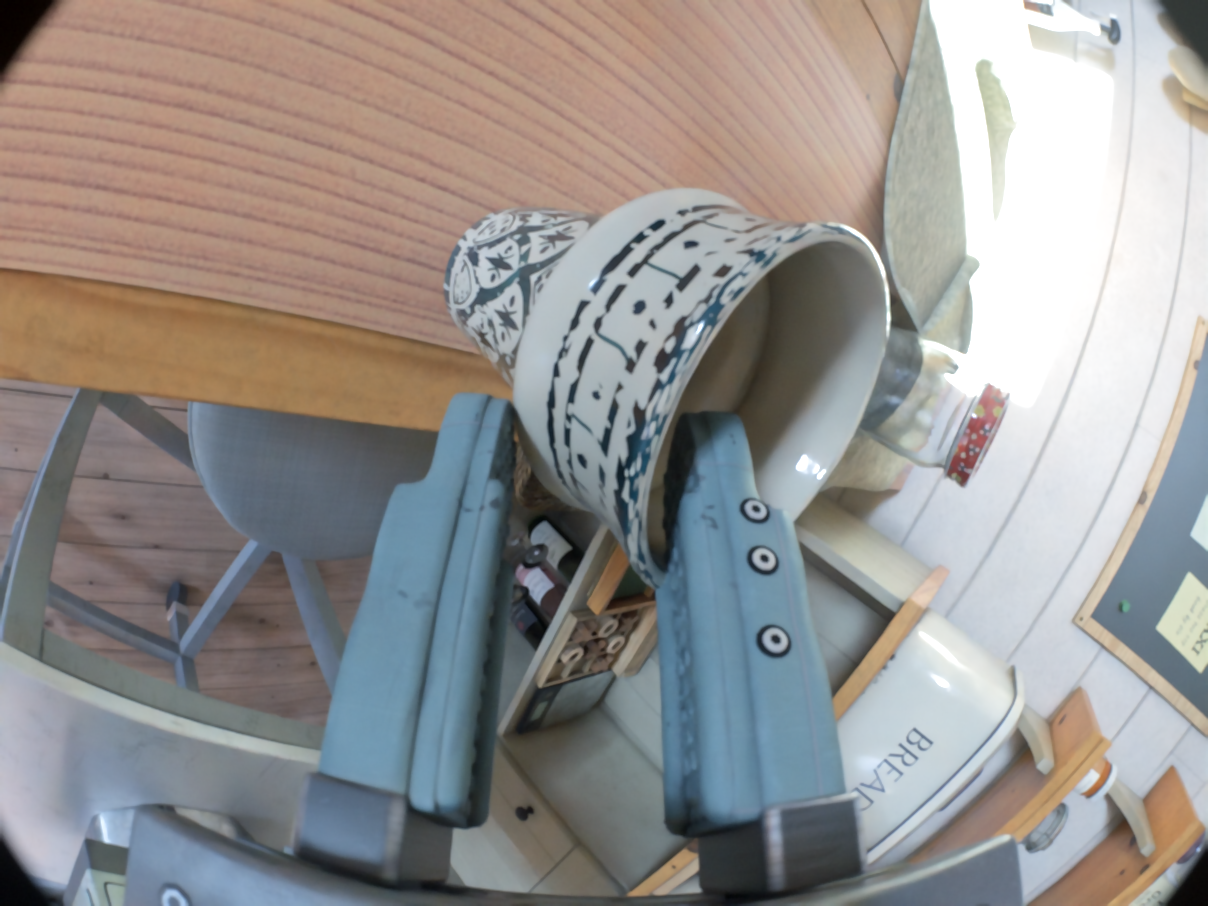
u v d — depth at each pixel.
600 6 0.126
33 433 0.470
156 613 0.773
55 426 0.503
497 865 0.941
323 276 0.126
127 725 0.201
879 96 0.238
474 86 0.122
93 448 0.574
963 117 0.321
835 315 0.111
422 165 0.127
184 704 0.260
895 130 0.264
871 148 0.258
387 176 0.122
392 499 0.073
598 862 0.772
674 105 0.166
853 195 0.270
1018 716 0.412
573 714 1.089
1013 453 0.663
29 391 0.446
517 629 1.334
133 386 0.100
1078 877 0.373
